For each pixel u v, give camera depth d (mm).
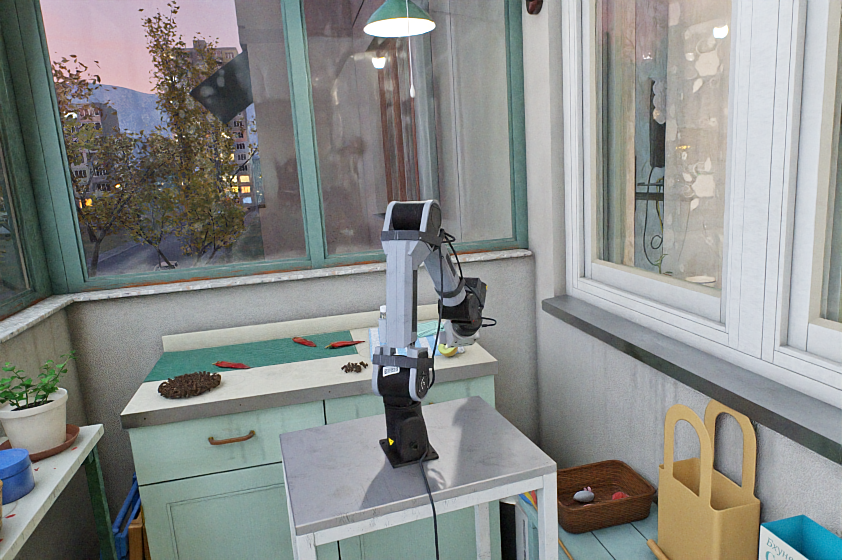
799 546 960
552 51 1753
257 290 1816
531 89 1898
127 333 1747
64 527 1533
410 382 936
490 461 933
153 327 1762
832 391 972
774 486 1060
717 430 1194
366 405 1444
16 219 1580
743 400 1052
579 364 1769
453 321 1238
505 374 2072
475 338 1325
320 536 808
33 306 1571
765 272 1087
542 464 914
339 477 914
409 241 951
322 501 850
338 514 815
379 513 830
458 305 1168
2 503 947
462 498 872
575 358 1791
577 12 1664
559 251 1873
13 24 1583
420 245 954
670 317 1383
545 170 1859
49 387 1127
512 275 2012
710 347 1254
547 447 2082
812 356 1012
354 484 890
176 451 1353
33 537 1365
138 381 1779
